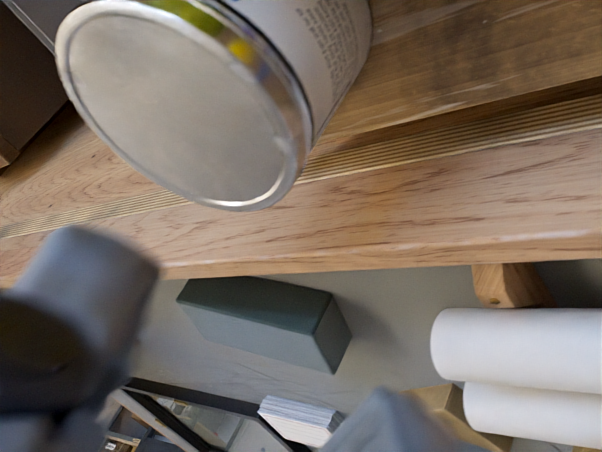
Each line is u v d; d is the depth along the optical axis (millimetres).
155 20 252
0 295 54
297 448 993
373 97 376
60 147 1092
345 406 800
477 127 395
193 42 254
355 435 87
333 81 303
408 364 632
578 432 429
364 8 318
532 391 453
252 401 953
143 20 256
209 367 914
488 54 321
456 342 428
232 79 261
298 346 588
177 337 871
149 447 3647
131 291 67
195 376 978
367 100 380
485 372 417
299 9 280
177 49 261
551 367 384
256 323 588
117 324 61
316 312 571
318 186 460
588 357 368
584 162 319
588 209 295
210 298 621
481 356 415
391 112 379
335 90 309
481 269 410
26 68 1053
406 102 368
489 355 411
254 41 257
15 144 1029
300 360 612
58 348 52
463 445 734
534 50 308
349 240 390
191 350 888
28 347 51
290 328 569
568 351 376
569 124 346
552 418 439
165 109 297
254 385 890
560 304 453
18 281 66
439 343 437
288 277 597
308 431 849
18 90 1040
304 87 280
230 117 281
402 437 80
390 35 337
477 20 309
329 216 423
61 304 59
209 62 259
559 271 426
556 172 325
